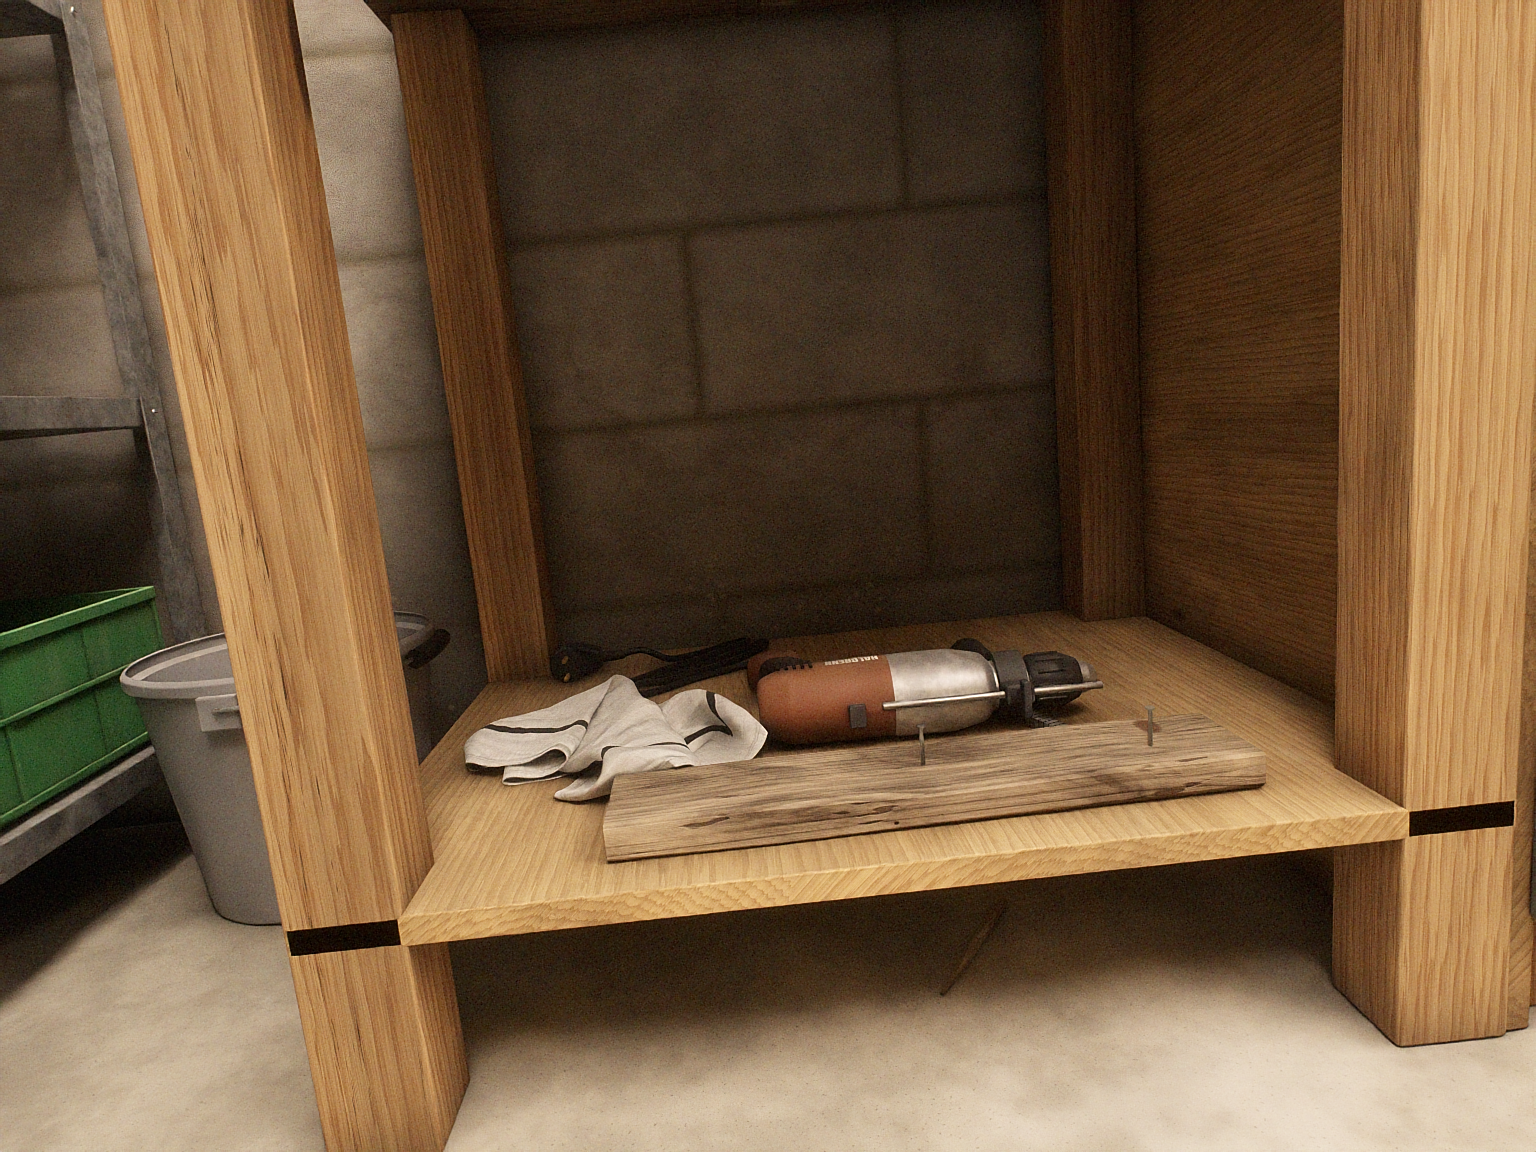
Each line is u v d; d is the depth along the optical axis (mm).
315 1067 586
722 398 1132
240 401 517
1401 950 603
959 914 821
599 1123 616
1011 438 1153
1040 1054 642
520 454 1040
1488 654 570
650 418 1135
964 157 1096
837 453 1148
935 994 716
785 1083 637
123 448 1114
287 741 551
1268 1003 670
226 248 504
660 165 1085
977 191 1104
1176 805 619
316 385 525
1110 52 993
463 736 898
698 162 1086
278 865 563
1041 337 1134
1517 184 524
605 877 595
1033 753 658
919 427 1151
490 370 1023
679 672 1029
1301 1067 607
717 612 1178
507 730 831
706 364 1126
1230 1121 570
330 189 1076
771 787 640
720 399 1132
